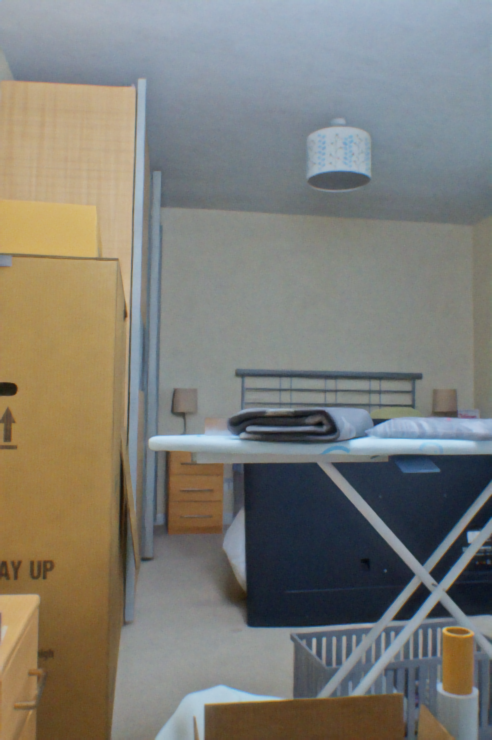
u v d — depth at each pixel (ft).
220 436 4.980
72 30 8.675
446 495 9.471
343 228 17.155
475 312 17.440
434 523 9.335
